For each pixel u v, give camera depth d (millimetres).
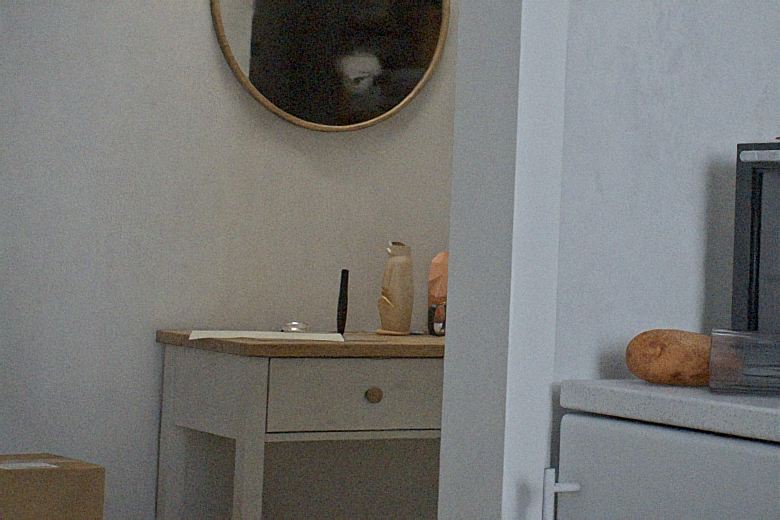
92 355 3788
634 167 2295
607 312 2268
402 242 4165
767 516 1879
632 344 2160
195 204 3913
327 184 4073
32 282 3728
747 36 2393
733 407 1933
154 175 3868
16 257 3713
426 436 3742
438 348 3736
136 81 3854
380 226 4138
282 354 3560
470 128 2269
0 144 3703
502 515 2164
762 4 2407
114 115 3827
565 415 2163
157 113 3875
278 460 3994
